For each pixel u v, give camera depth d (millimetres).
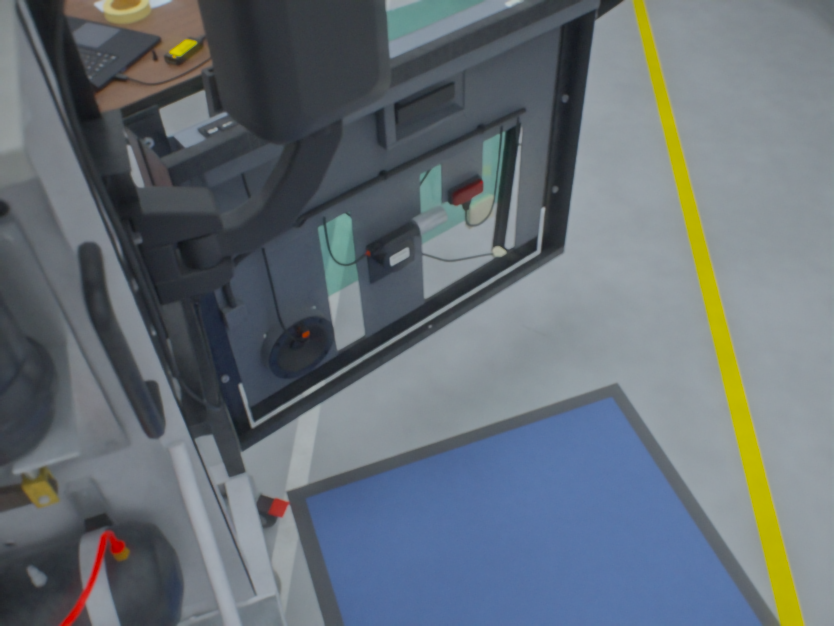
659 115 3010
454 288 2113
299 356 1840
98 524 1239
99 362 1067
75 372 1036
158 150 1332
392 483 2004
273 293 1667
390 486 1999
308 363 1854
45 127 784
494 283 2200
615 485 1980
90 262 865
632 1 3583
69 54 901
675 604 1780
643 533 1894
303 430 2124
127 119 1269
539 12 1504
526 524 1919
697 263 2487
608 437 2073
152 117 1291
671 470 2007
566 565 1849
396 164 1709
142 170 1316
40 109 770
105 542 1088
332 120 1019
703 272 2460
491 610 1785
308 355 1850
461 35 1422
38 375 869
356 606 1800
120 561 1156
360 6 941
